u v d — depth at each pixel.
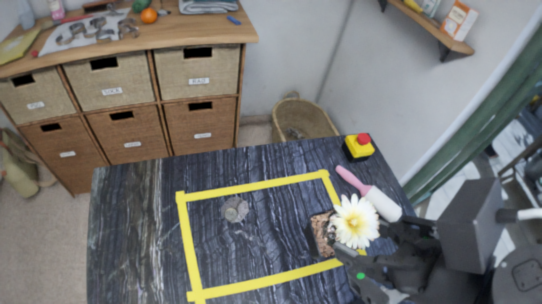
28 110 0.718
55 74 0.664
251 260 0.526
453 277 0.165
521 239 1.484
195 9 0.805
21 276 0.901
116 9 0.810
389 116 1.072
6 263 0.910
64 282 0.955
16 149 1.046
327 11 1.173
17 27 0.708
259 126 1.752
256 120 1.741
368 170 0.726
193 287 0.472
